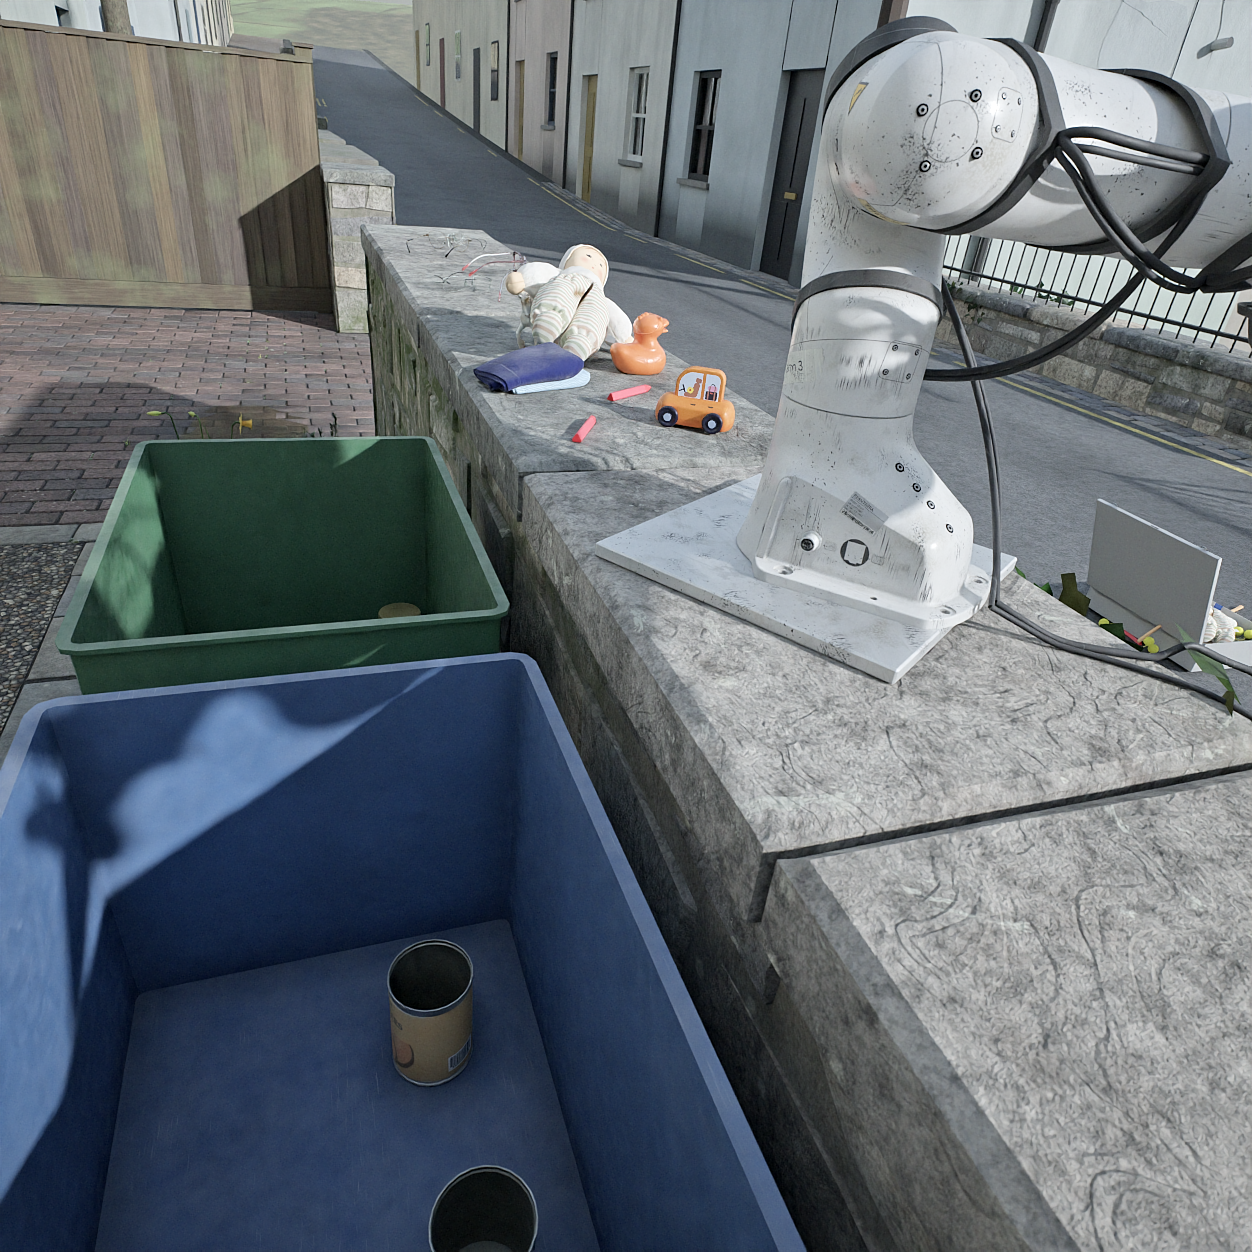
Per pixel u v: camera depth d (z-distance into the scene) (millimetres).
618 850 578
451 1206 614
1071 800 554
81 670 745
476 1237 657
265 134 5427
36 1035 575
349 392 4435
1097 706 622
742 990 575
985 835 488
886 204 554
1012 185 552
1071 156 530
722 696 589
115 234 5445
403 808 817
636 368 1344
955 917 432
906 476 682
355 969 865
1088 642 705
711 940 618
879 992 396
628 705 676
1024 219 591
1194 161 548
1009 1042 373
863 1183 453
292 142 5497
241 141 5410
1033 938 425
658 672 619
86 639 786
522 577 1074
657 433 1106
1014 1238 319
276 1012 817
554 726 691
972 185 529
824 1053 438
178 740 706
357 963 872
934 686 626
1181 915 448
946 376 727
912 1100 371
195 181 5438
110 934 760
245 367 4681
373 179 5220
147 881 764
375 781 791
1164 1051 377
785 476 699
